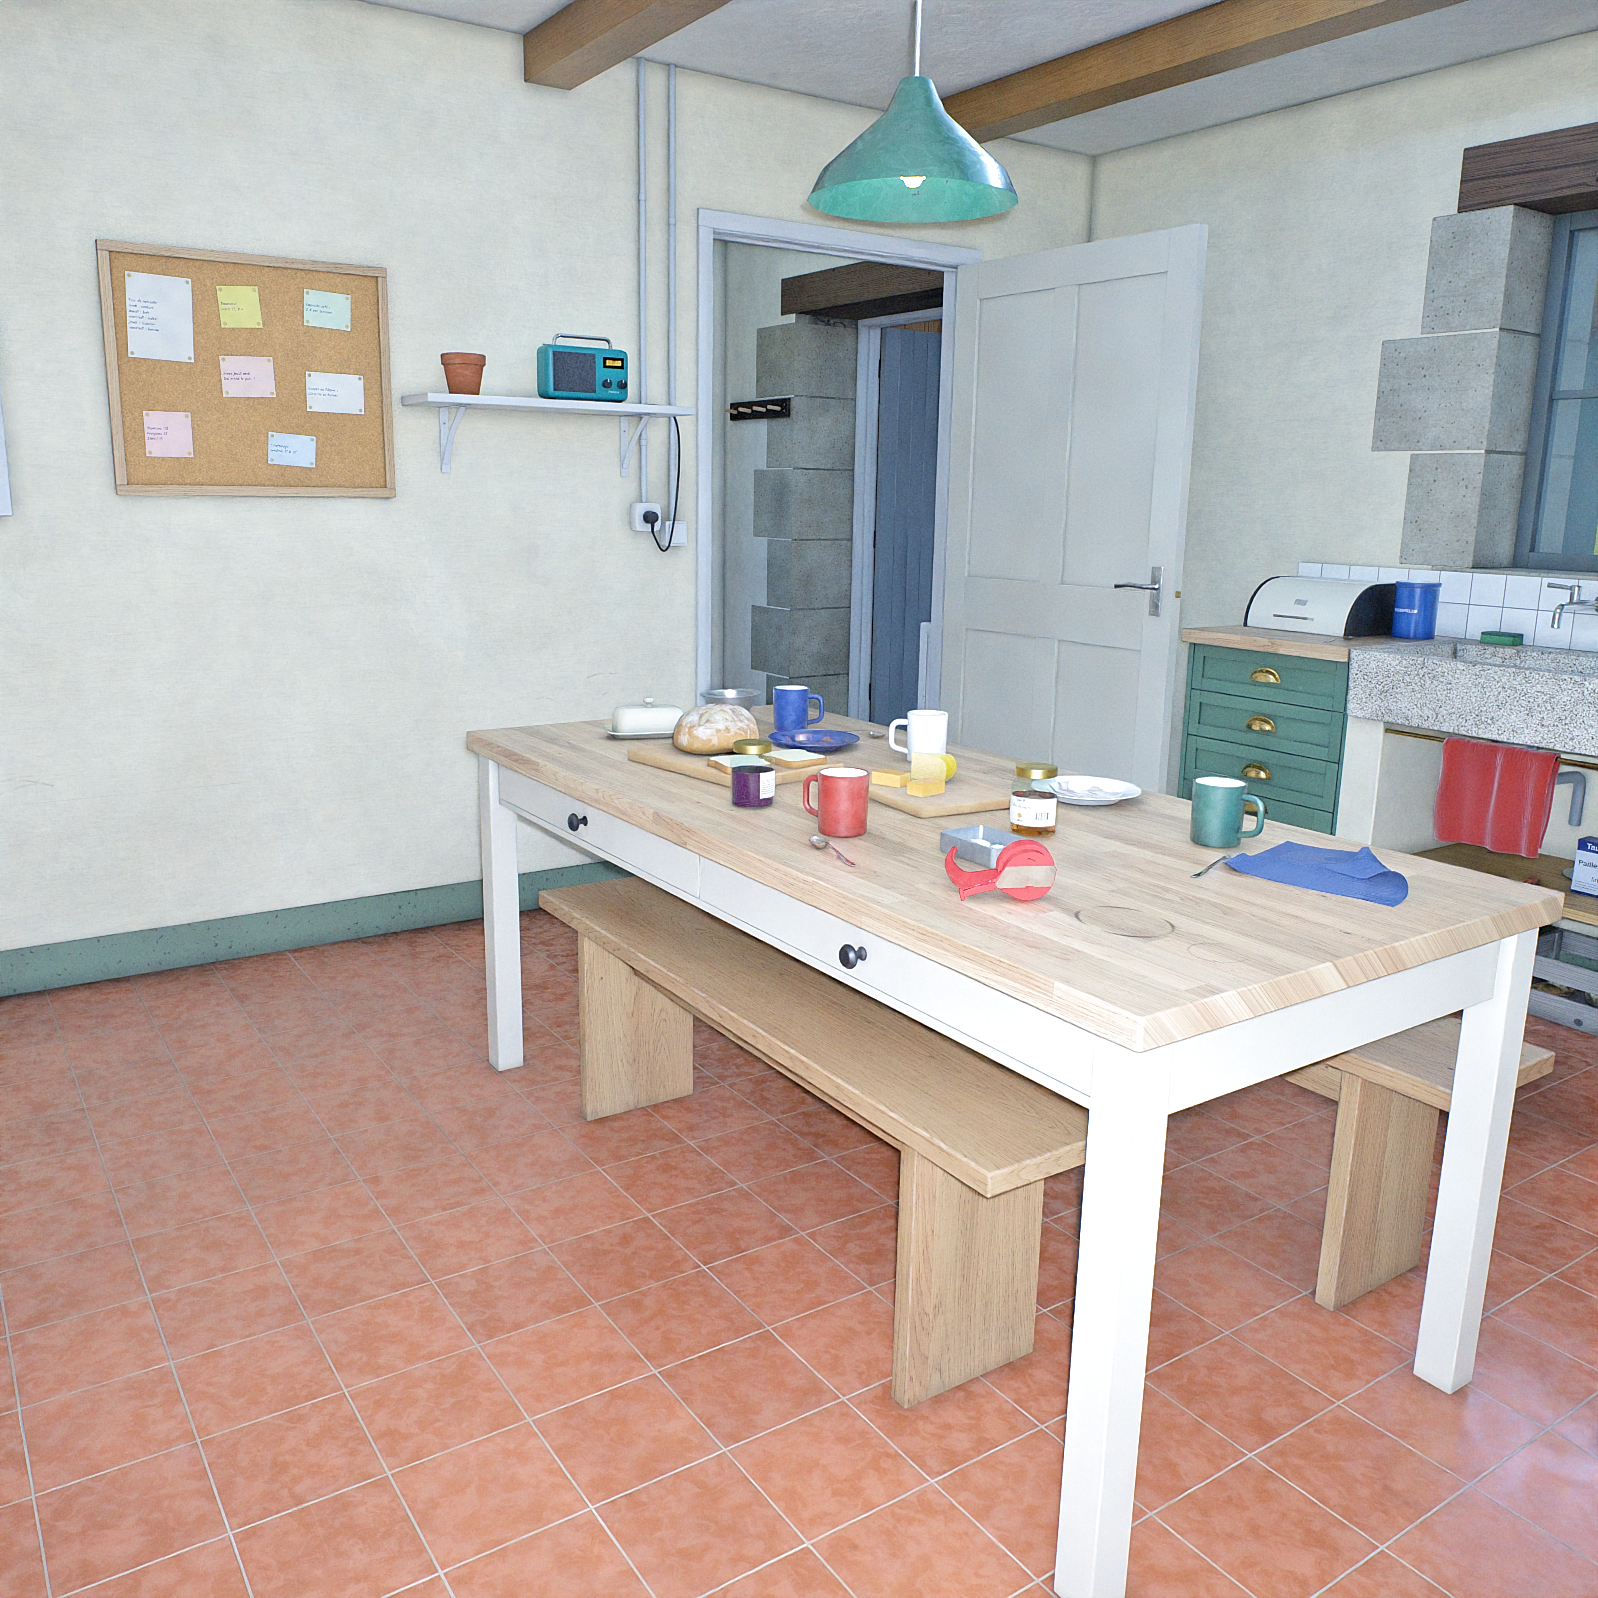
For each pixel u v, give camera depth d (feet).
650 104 12.782
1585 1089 9.827
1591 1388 6.469
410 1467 5.832
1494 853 12.320
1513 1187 8.393
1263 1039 5.087
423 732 12.704
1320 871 6.239
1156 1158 4.744
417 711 12.634
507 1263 7.401
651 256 13.081
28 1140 8.665
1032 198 15.569
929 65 12.668
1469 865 11.894
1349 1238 7.030
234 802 11.858
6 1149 8.541
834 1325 6.899
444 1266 7.360
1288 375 14.114
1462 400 12.585
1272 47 10.772
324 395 11.592
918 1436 6.087
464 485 12.478
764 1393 6.364
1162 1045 4.537
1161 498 13.224
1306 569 14.148
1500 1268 7.494
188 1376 6.396
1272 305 14.181
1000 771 8.407
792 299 21.358
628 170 12.785
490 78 11.908
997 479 15.072
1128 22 11.402
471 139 11.918
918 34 6.859
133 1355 6.541
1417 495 13.060
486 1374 6.463
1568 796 12.169
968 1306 6.378
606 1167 8.478
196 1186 8.144
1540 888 6.028
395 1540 5.420
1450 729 11.012
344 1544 5.392
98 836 11.288
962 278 15.094
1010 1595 5.201
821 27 11.681
